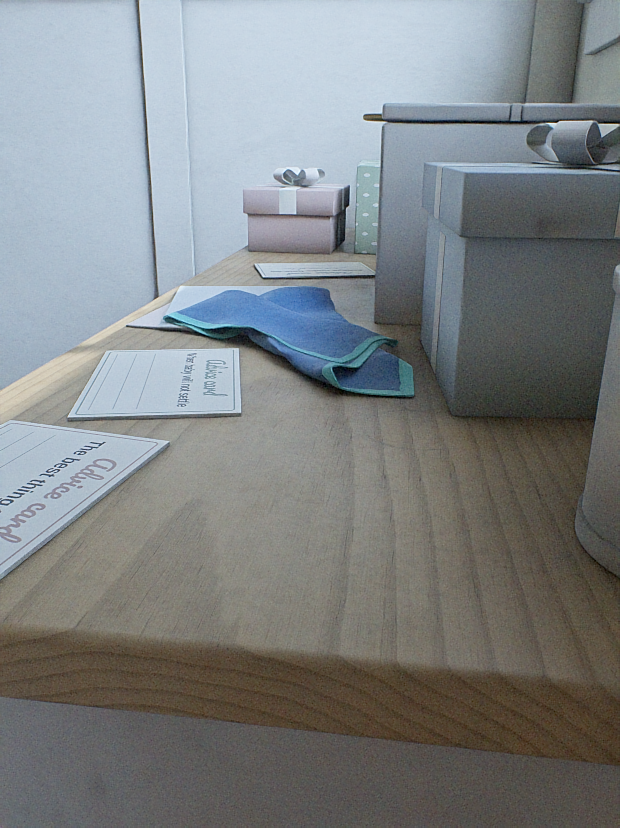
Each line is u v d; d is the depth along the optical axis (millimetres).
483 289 360
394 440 352
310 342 503
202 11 1189
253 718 212
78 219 1338
